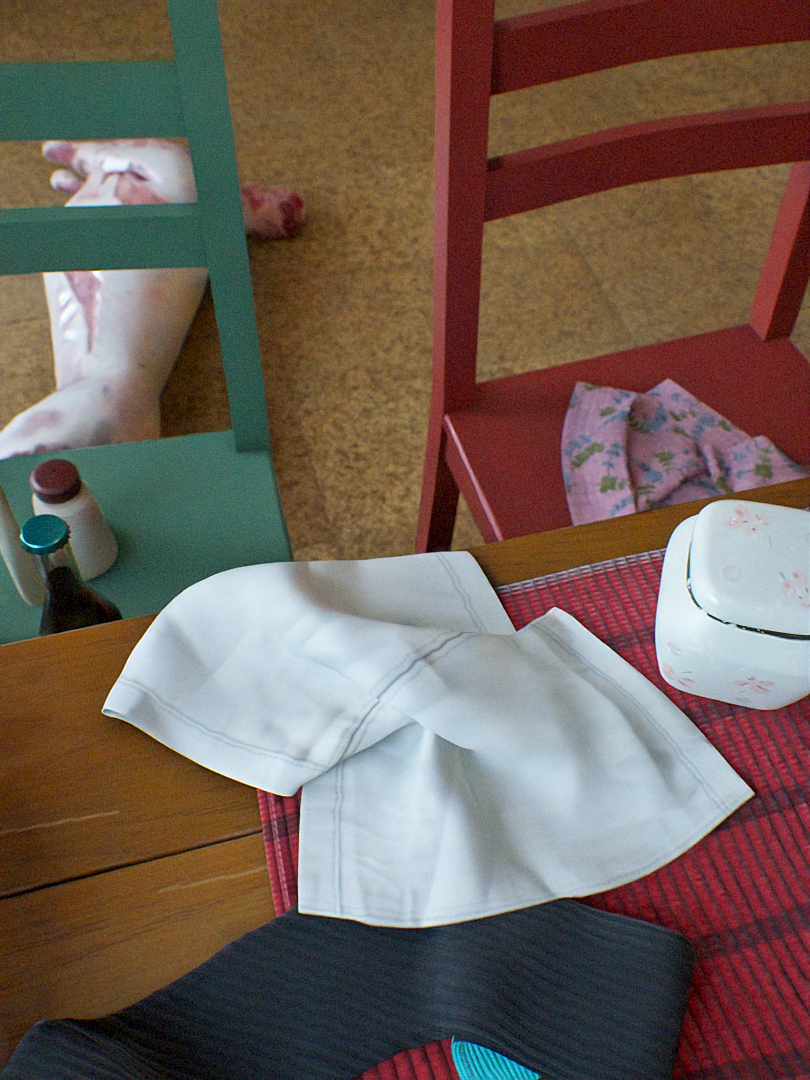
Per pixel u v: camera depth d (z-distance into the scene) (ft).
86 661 1.742
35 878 1.519
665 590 1.631
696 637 1.567
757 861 1.551
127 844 1.552
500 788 1.604
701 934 1.484
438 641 1.633
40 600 2.954
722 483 3.267
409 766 1.607
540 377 3.587
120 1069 1.278
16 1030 1.396
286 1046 1.372
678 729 1.672
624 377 3.595
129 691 1.660
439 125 2.830
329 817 1.564
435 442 3.642
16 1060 1.261
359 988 1.411
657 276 6.309
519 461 3.346
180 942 1.468
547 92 7.568
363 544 5.008
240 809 1.589
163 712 1.659
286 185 6.801
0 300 6.039
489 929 1.432
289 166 6.933
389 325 5.986
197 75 2.488
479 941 1.420
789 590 1.524
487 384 3.560
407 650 1.606
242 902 1.503
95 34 7.920
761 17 2.890
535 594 1.832
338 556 4.961
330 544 5.004
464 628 1.773
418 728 1.646
